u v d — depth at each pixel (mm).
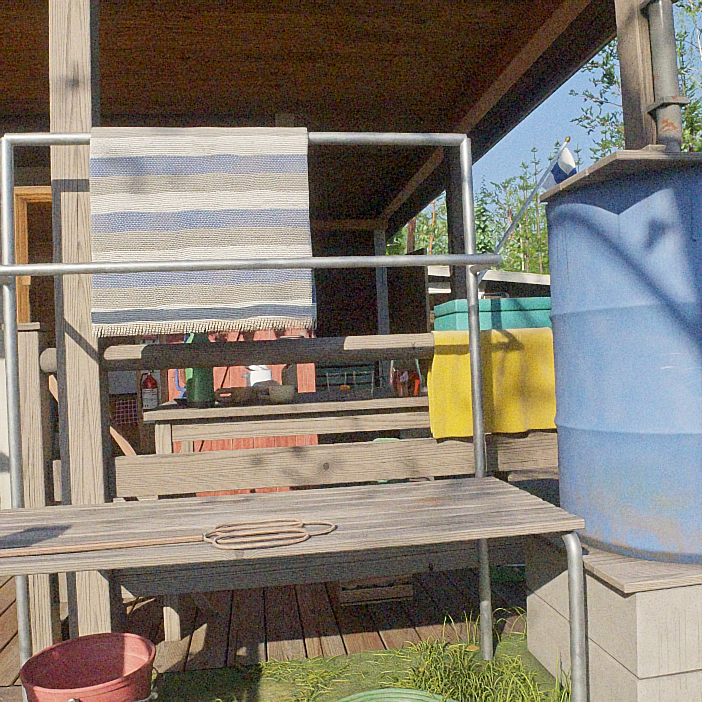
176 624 2074
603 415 1503
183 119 4066
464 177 1878
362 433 7090
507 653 1890
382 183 5931
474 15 3008
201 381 2146
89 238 1873
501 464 2091
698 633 1340
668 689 1328
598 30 3151
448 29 3134
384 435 6156
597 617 1486
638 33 2140
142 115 4044
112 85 3589
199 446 3889
